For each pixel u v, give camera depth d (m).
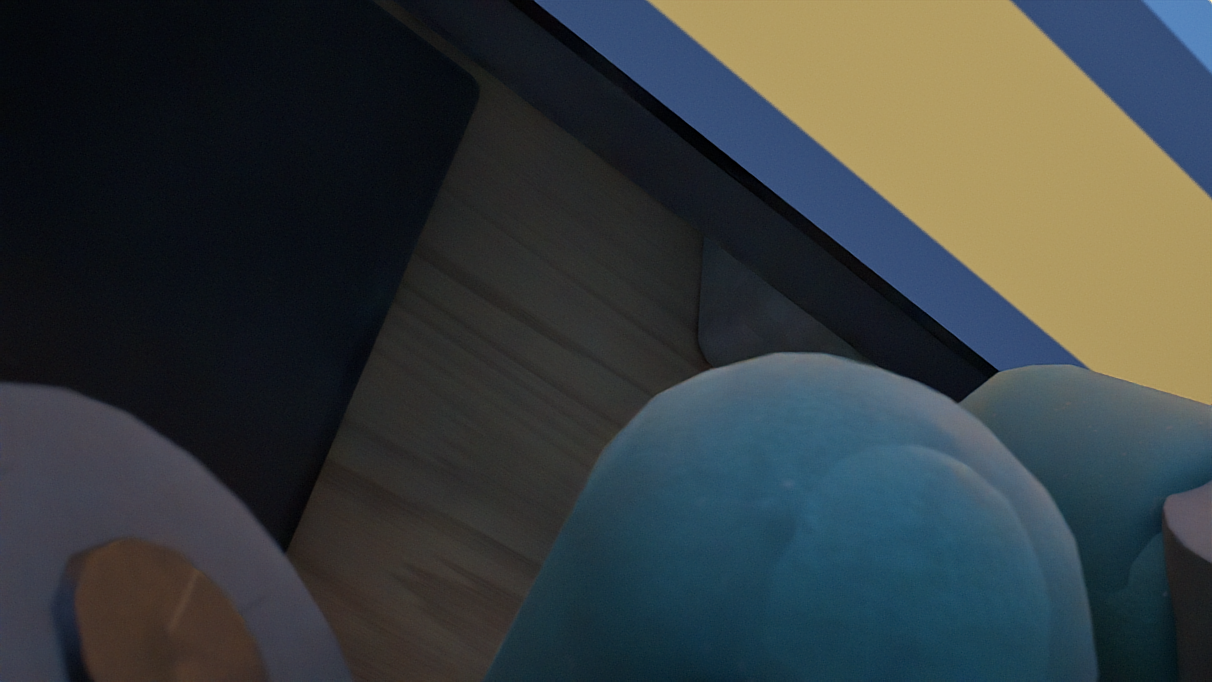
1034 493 0.063
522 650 0.061
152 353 0.260
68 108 0.272
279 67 0.318
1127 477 0.104
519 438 0.334
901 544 0.055
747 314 0.388
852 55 0.227
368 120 0.330
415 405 0.316
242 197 0.292
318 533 0.282
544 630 0.059
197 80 0.299
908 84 0.230
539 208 0.379
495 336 0.345
